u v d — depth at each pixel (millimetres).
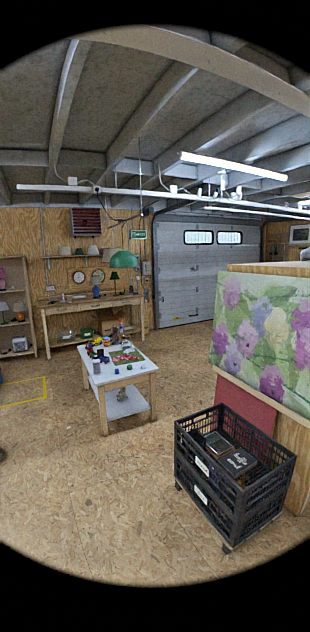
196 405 2563
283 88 1100
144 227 4735
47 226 4010
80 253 4128
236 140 2238
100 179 2793
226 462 1375
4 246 3775
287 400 1233
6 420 2336
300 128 1702
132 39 799
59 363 3701
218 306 1735
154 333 4984
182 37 789
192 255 5297
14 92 1319
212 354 1799
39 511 1399
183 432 1414
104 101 1567
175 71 1190
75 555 1125
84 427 2263
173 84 1229
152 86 1424
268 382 1349
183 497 1521
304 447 1238
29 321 3809
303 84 1084
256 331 1431
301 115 1664
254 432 1527
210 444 1542
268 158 2645
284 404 1248
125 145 1961
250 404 1566
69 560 1087
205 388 2886
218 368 1696
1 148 2115
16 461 1817
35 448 1975
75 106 1596
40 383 3100
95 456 1906
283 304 1265
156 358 3778
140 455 1913
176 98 1284
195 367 3435
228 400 1756
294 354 1204
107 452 1950
